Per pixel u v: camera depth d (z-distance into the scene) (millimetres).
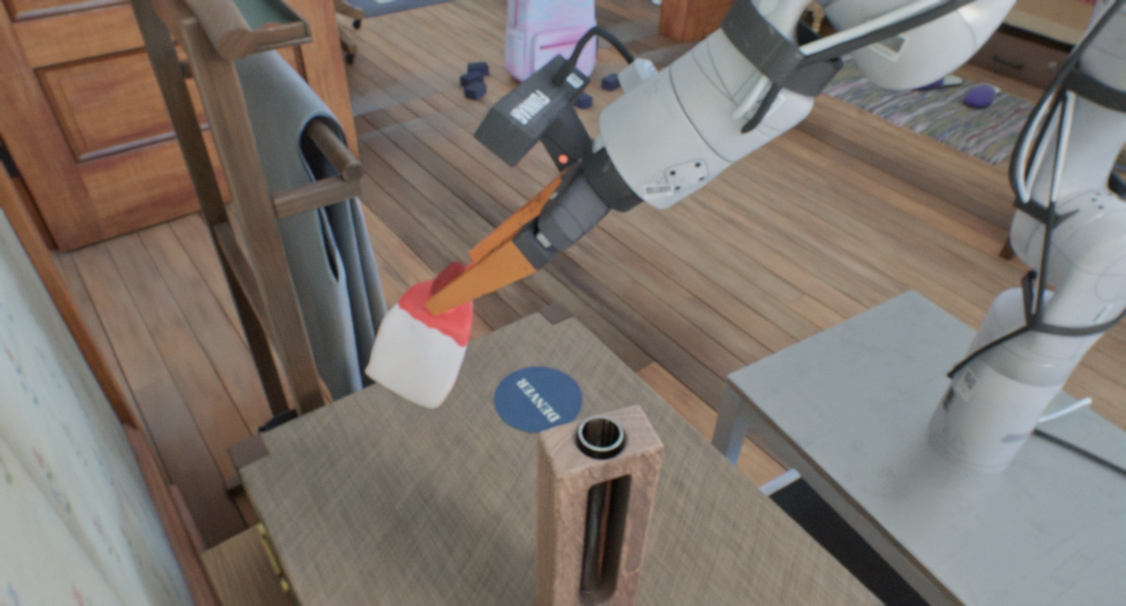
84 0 1690
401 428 727
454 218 2140
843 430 863
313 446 707
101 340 1710
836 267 2014
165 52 913
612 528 484
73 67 1747
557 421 739
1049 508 789
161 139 1951
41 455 468
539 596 527
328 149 747
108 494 693
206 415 1547
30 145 1768
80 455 633
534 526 647
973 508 785
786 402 894
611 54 3136
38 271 1043
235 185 664
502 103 417
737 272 1983
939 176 2419
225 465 1451
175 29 634
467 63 3014
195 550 1279
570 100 473
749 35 382
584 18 2773
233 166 653
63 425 618
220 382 1619
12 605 280
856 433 860
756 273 1982
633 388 778
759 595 604
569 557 456
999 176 2432
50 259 1090
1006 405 756
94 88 1794
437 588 600
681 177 432
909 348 975
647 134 422
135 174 1953
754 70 388
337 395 1020
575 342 829
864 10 361
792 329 1812
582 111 2705
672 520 656
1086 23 2746
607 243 2067
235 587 780
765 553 634
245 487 688
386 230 2083
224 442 1494
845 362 951
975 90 2824
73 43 1712
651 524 652
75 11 1685
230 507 1379
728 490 682
